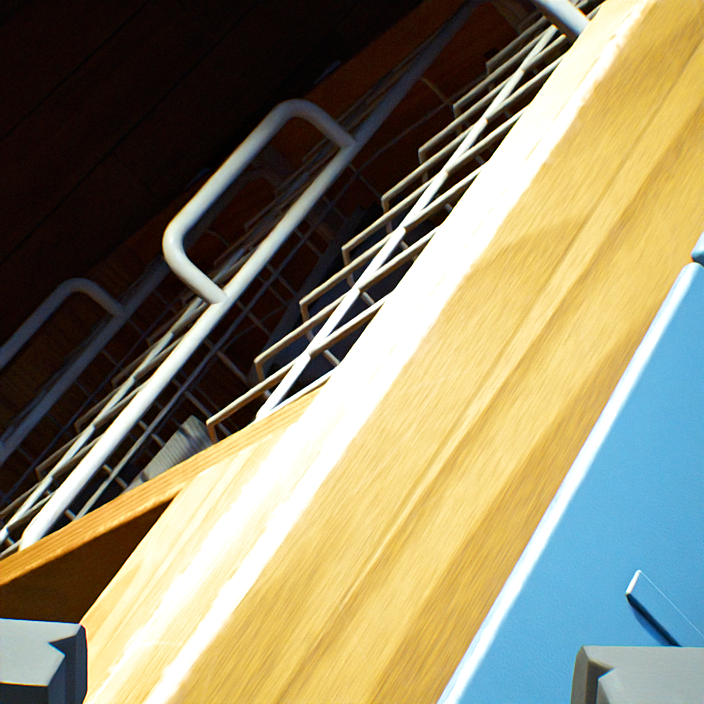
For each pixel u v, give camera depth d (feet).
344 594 0.871
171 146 4.556
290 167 3.562
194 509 1.204
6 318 4.091
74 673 0.380
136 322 3.991
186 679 0.802
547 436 0.992
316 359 2.885
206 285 2.320
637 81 1.153
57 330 3.858
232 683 0.816
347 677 0.855
